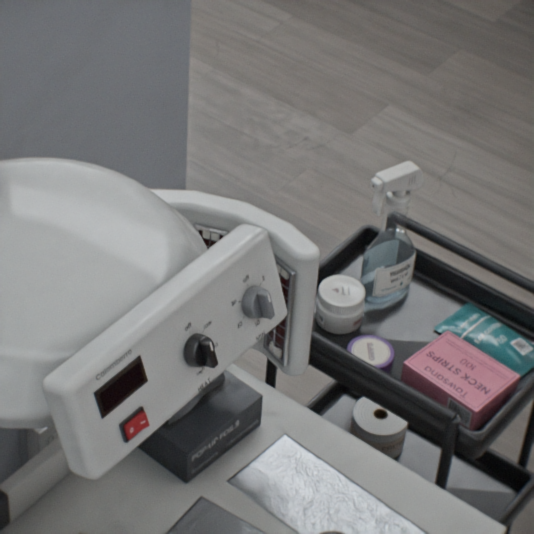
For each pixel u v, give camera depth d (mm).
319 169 3837
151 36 2449
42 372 1431
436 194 3781
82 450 1380
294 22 4339
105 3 2310
